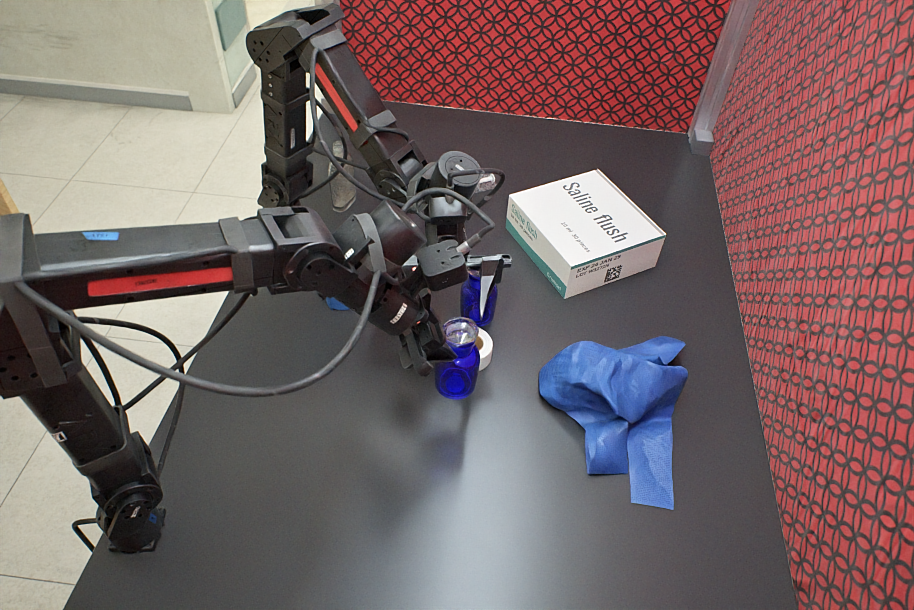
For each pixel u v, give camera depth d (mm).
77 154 2532
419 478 899
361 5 1388
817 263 867
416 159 972
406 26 1406
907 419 638
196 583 796
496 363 1035
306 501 871
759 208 1100
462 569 818
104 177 2444
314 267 639
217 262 595
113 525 745
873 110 776
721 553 844
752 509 886
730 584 818
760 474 921
